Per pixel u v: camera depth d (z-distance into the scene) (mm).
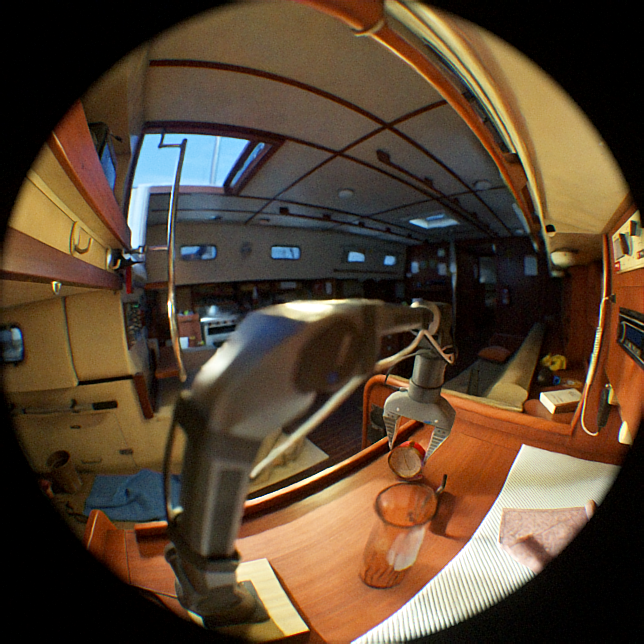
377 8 58
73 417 567
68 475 376
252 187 1618
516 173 310
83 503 351
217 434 118
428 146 1028
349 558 242
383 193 1853
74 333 580
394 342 2665
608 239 225
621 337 167
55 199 153
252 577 185
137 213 1223
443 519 292
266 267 2981
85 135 122
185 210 1824
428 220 2853
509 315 3023
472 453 464
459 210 2096
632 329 127
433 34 90
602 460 197
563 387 568
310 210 2332
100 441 650
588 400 298
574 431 319
